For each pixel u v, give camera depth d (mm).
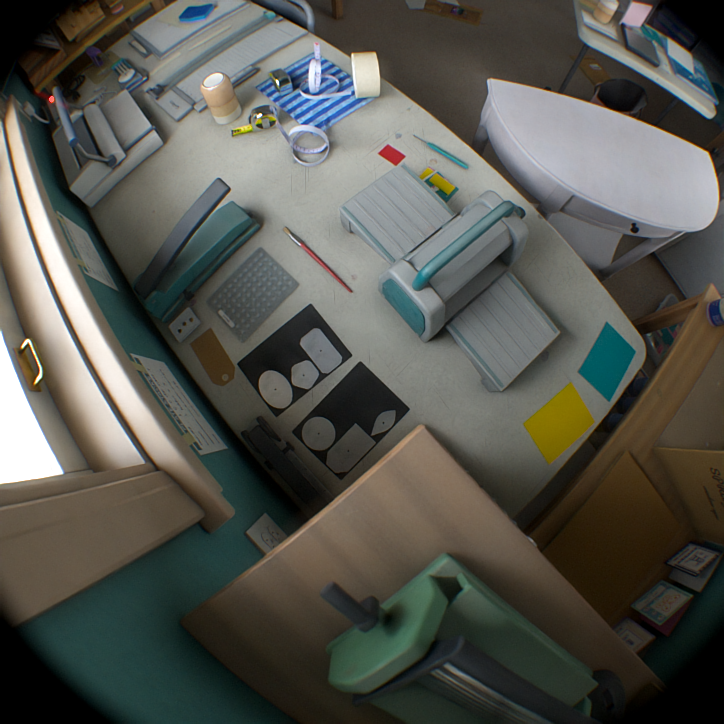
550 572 254
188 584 302
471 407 748
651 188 805
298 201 804
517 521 1077
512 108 826
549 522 716
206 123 837
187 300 756
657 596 640
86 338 436
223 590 253
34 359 420
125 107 793
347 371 756
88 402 415
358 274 782
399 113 839
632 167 812
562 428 742
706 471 565
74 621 155
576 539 695
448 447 738
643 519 697
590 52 1789
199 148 826
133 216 802
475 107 1676
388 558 257
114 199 809
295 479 684
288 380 752
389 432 741
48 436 358
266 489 704
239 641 245
